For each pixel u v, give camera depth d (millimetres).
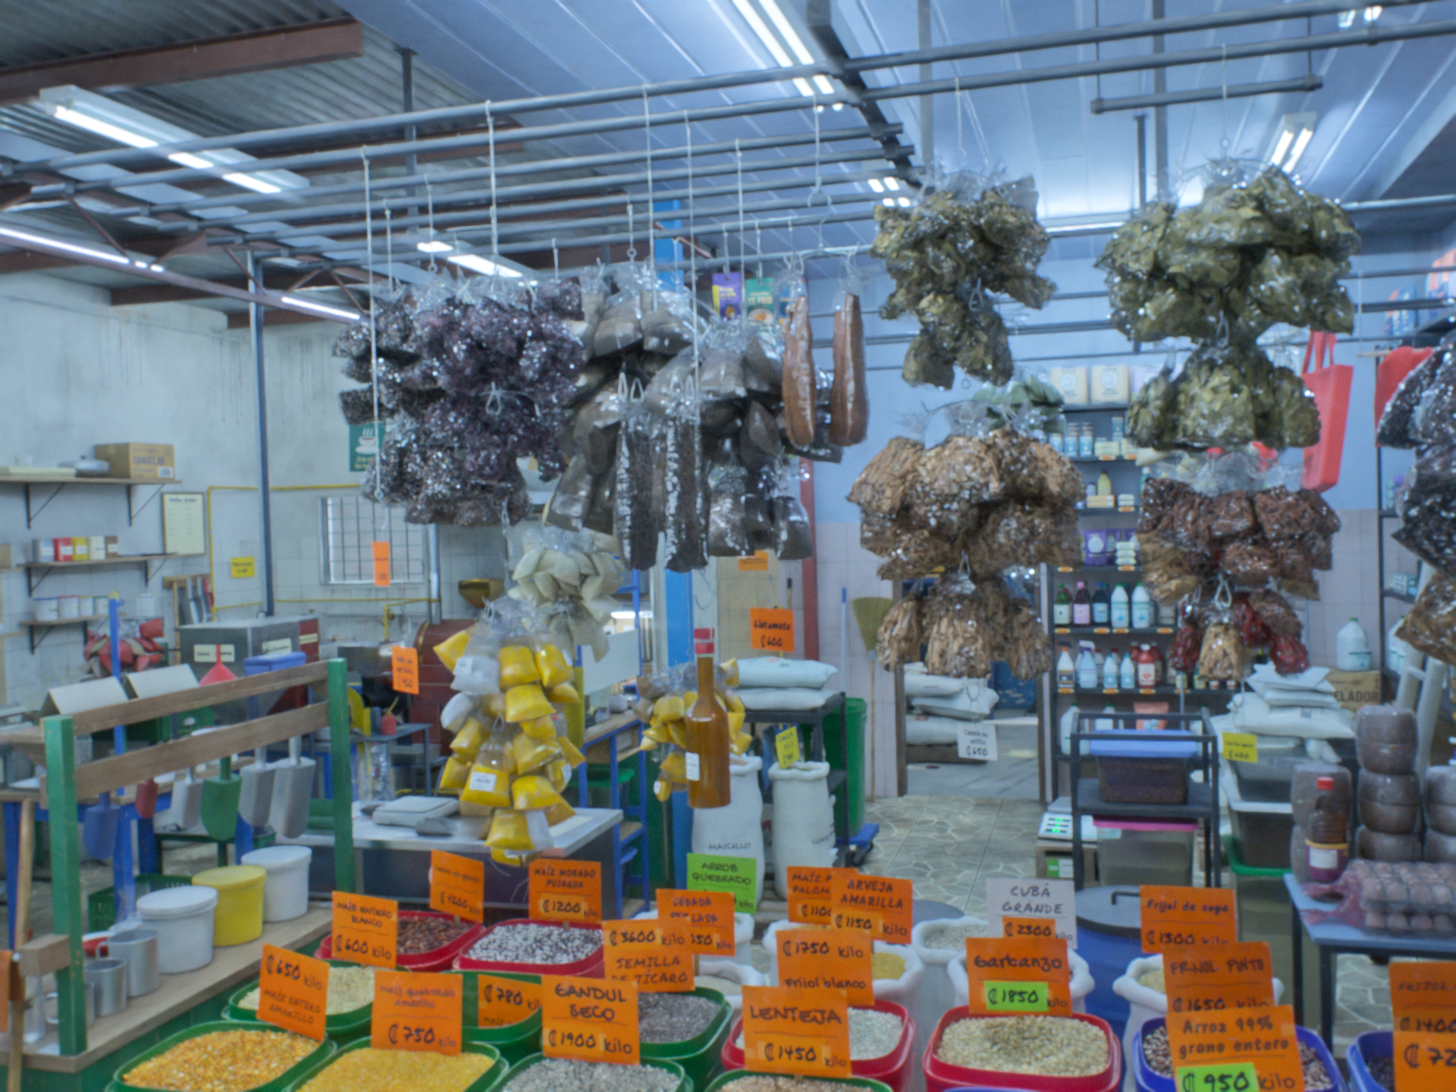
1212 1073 2216
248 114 4662
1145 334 2044
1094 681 7643
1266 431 2122
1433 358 2073
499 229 3260
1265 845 4527
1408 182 5757
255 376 6623
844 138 2499
